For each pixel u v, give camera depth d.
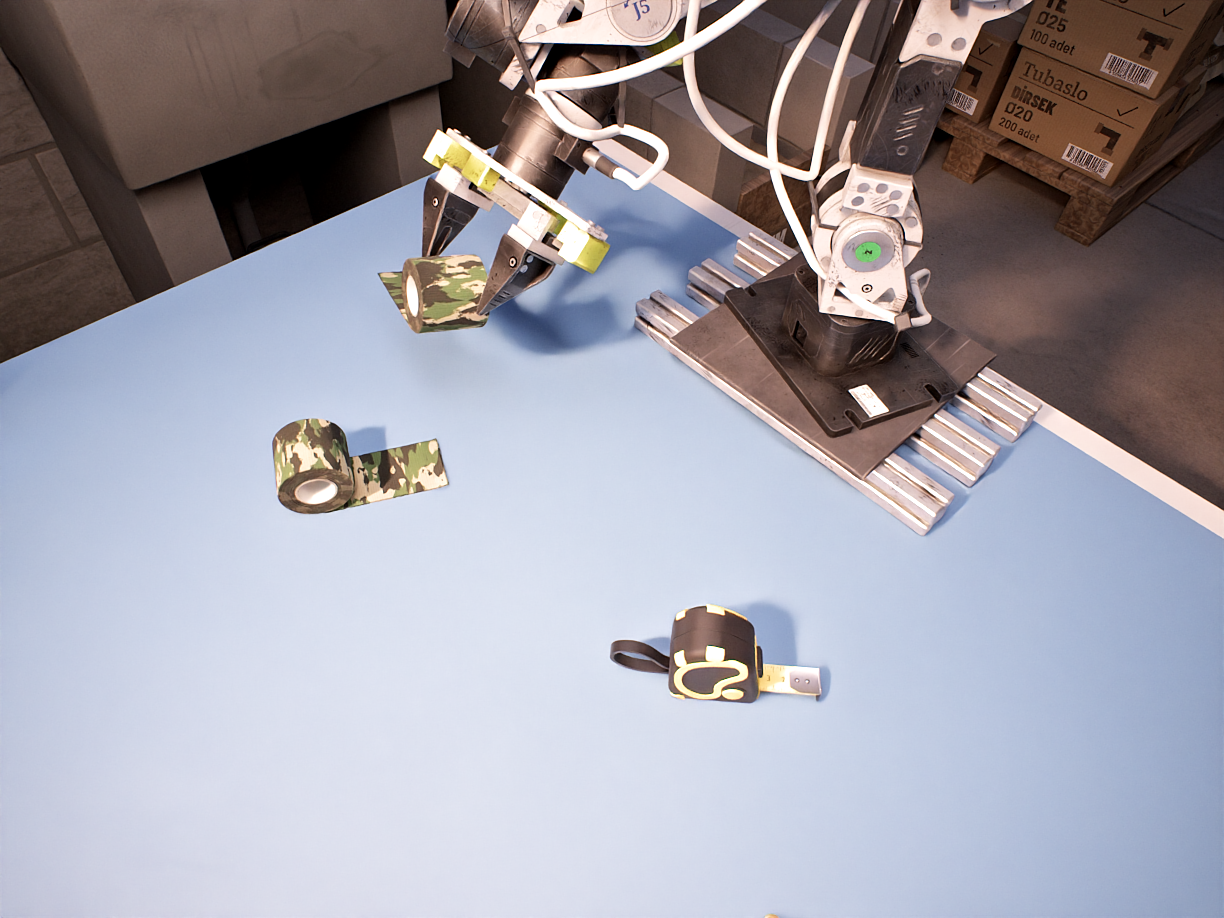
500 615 0.593
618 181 0.941
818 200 0.629
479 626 0.587
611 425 0.711
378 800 0.510
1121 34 1.897
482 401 0.721
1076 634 0.609
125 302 1.774
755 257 0.829
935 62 0.511
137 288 1.655
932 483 0.652
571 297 0.812
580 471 0.679
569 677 0.567
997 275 2.067
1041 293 2.032
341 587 0.600
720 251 0.871
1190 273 2.116
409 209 0.887
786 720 0.556
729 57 2.004
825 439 0.666
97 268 1.690
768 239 0.838
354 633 0.579
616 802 0.517
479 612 0.594
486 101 1.837
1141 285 2.074
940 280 2.043
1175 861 0.514
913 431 0.678
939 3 0.489
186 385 0.713
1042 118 2.113
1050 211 2.256
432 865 0.489
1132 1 1.849
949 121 2.288
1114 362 1.890
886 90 0.536
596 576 0.618
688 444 0.703
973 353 0.740
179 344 0.743
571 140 0.565
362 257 0.833
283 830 0.497
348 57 1.244
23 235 1.559
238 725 0.534
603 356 0.763
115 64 1.041
